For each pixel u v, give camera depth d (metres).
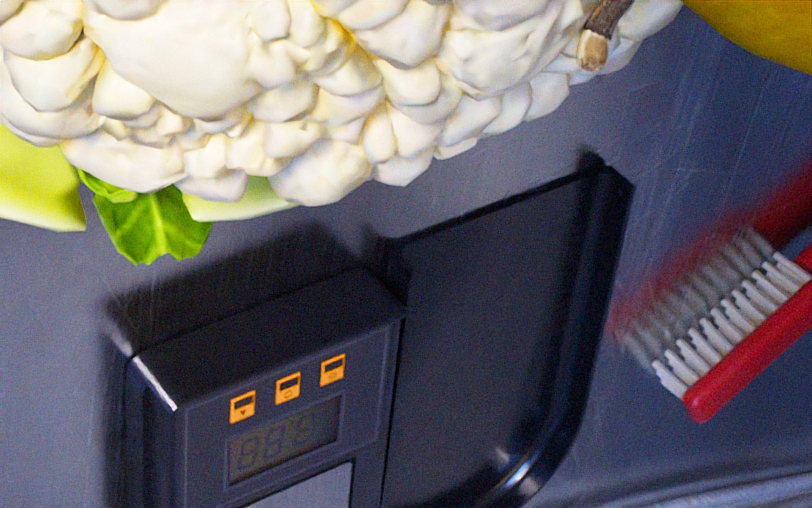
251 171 0.297
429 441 0.546
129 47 0.264
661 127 0.516
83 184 0.419
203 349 0.461
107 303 0.445
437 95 0.283
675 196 0.539
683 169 0.533
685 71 0.507
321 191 0.307
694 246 0.560
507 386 0.550
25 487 0.469
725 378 0.571
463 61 0.282
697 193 0.544
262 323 0.468
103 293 0.442
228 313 0.470
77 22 0.267
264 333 0.465
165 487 0.470
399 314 0.471
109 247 0.434
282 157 0.294
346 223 0.472
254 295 0.471
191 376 0.454
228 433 0.468
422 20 0.269
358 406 0.489
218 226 0.449
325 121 0.289
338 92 0.278
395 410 0.511
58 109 0.275
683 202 0.543
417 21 0.269
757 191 0.559
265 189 0.352
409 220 0.484
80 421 0.465
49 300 0.435
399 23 0.269
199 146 0.297
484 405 0.549
